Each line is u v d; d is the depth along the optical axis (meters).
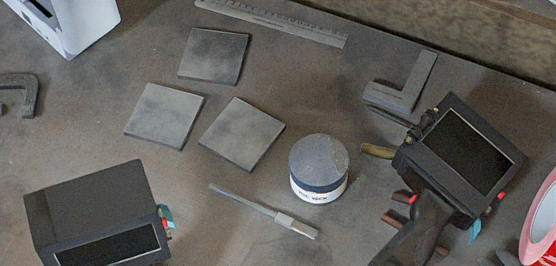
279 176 1.169
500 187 1.063
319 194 1.119
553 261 0.994
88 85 1.260
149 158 1.193
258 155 1.178
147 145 1.203
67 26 1.191
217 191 1.158
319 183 1.102
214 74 1.249
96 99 1.246
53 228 0.872
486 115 1.203
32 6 1.265
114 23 1.249
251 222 1.137
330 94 1.232
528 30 1.183
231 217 1.142
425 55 1.255
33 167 1.194
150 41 1.295
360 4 1.296
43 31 1.268
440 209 1.064
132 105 1.238
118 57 1.283
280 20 1.302
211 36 1.284
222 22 1.307
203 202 1.155
